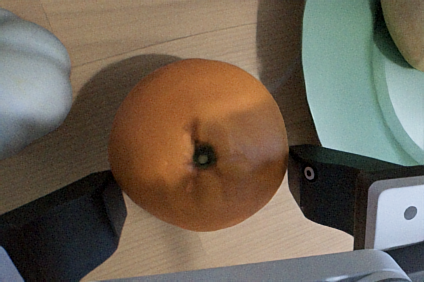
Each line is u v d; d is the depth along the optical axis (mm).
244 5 114
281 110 137
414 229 67
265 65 127
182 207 88
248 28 118
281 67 131
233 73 91
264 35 122
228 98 86
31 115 69
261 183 98
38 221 63
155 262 129
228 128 84
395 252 66
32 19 81
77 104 95
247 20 117
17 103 66
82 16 87
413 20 119
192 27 108
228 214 98
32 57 67
